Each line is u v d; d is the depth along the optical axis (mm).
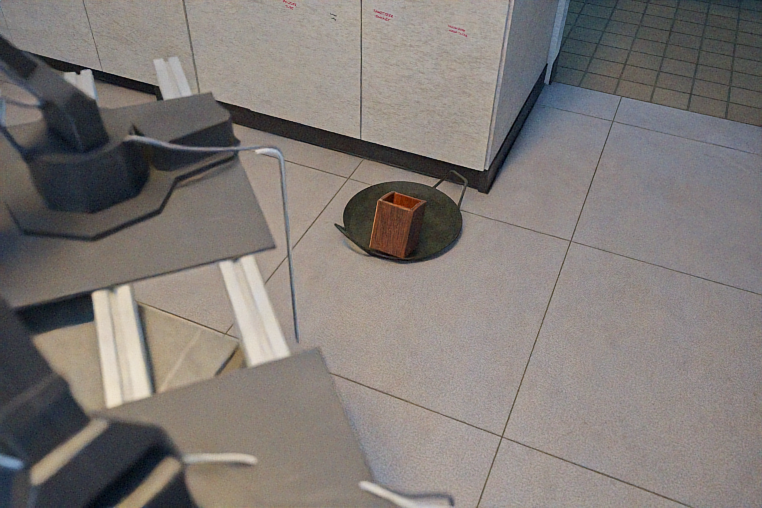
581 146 2693
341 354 1917
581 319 2031
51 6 2725
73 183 810
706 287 2139
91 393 715
